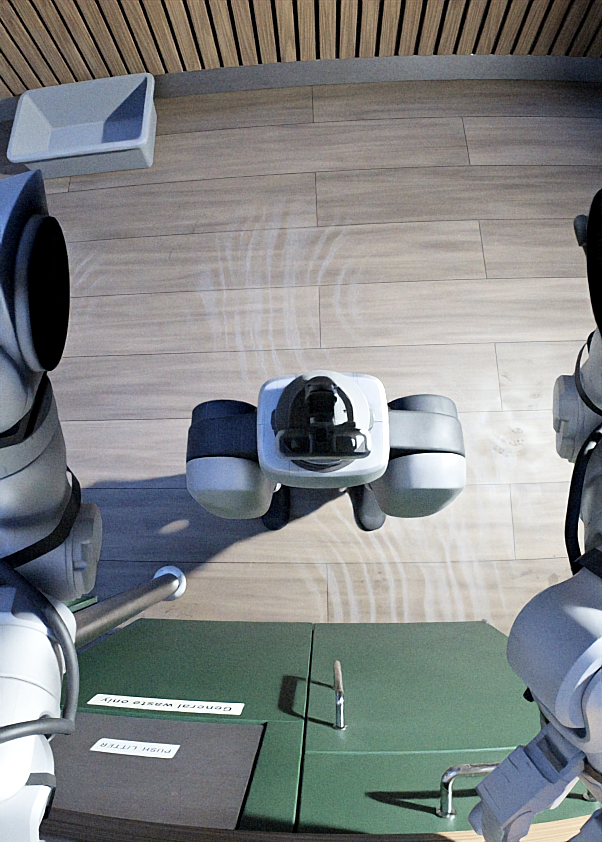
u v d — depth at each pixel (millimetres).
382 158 1410
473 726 518
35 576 278
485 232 1328
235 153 1459
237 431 533
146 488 1254
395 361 1269
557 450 333
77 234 1447
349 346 1290
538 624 210
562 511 1147
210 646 870
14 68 1364
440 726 524
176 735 521
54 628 246
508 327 1262
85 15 1211
